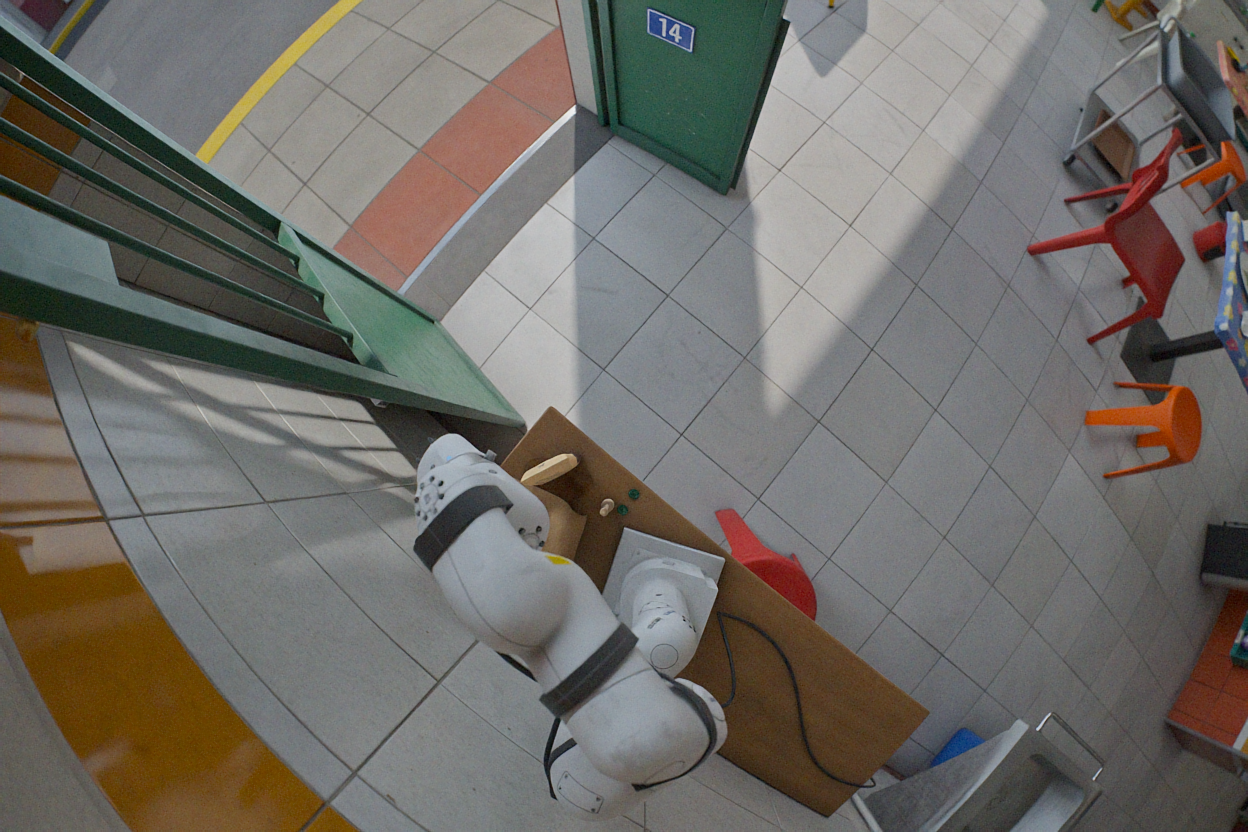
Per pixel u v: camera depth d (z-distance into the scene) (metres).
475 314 1.713
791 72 1.776
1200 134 0.948
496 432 1.684
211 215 0.653
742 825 0.631
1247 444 1.635
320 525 0.596
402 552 0.719
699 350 1.697
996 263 1.712
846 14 1.804
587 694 0.317
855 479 1.662
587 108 1.766
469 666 0.590
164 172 0.508
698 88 1.258
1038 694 1.583
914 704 0.836
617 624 0.374
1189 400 1.219
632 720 0.305
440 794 0.358
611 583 0.845
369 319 0.947
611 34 1.201
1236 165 1.306
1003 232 1.722
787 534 1.652
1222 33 1.232
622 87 1.446
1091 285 1.706
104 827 0.103
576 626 0.352
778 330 1.699
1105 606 1.604
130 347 0.475
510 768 0.460
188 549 0.356
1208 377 1.668
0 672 0.101
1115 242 1.284
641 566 0.810
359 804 0.285
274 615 0.395
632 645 0.357
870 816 0.898
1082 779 0.747
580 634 0.348
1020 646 1.604
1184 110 0.945
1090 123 1.612
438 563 0.363
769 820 0.692
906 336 1.694
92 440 0.316
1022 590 1.621
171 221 0.414
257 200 0.730
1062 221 1.727
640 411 1.685
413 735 0.406
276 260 0.876
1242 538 1.319
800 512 1.656
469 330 1.709
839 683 0.843
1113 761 1.529
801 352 1.693
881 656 1.615
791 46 1.787
